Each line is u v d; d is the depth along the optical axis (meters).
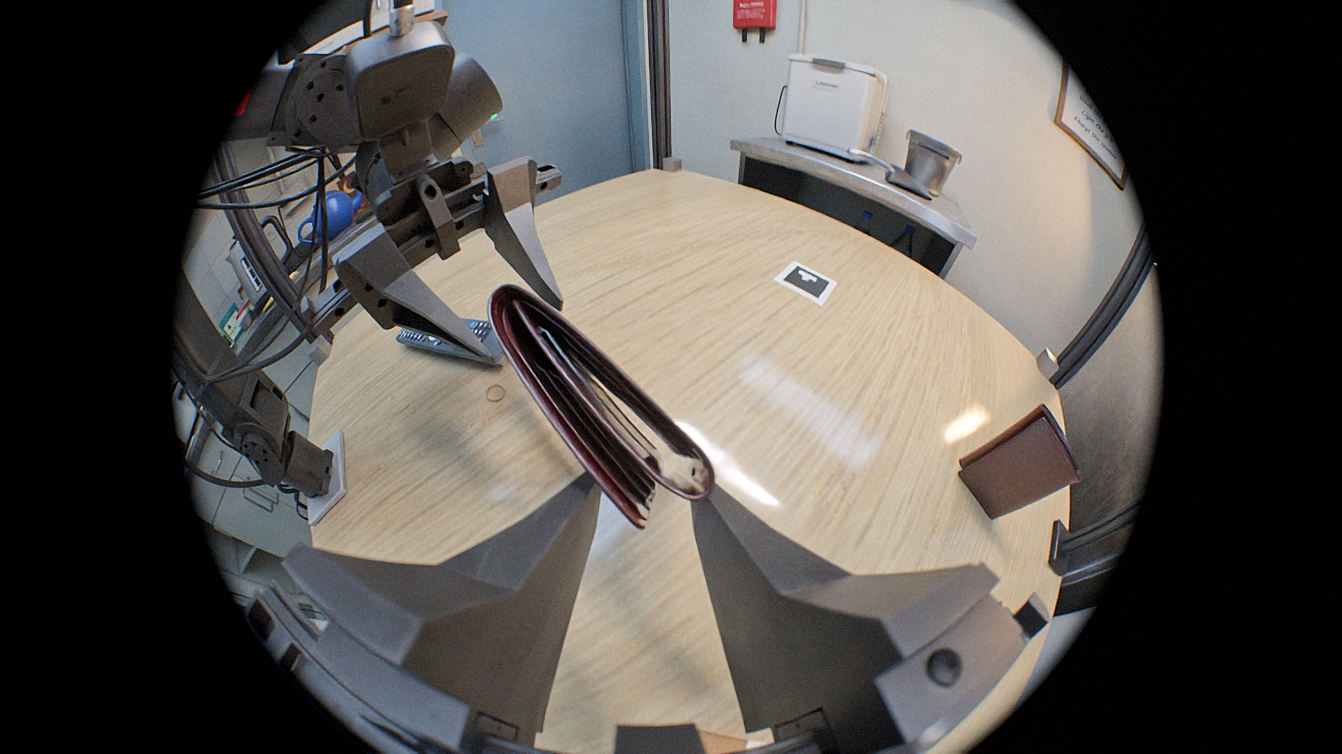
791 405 0.221
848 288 0.327
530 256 0.116
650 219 0.452
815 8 0.379
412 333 0.261
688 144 1.203
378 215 0.075
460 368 0.253
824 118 0.487
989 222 0.463
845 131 0.474
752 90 0.800
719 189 0.565
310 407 0.329
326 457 0.150
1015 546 0.092
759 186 0.772
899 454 0.183
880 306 0.305
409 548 0.134
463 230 0.128
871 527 0.151
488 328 0.258
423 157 0.088
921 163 0.429
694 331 0.277
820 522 0.160
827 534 0.153
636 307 0.302
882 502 0.161
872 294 0.321
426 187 0.091
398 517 0.149
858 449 0.191
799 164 0.521
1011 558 0.086
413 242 0.098
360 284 0.074
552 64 0.750
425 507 0.160
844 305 0.304
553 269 0.360
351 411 0.211
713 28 0.657
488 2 0.346
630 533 0.163
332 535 0.114
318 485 0.125
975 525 0.125
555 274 0.352
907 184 0.406
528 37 0.584
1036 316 0.425
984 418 0.189
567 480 0.186
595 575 0.144
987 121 0.270
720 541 0.058
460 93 0.094
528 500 0.174
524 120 0.869
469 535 0.152
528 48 0.626
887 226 0.795
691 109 1.044
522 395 0.232
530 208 0.120
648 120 1.186
